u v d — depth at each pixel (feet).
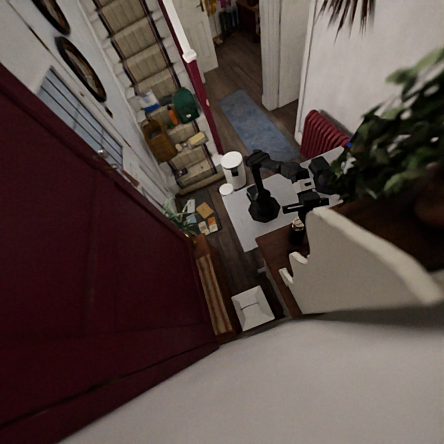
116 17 7.257
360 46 4.089
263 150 8.595
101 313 1.322
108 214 1.860
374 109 0.679
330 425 0.310
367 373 0.440
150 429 0.594
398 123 0.748
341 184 1.120
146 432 0.581
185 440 0.439
